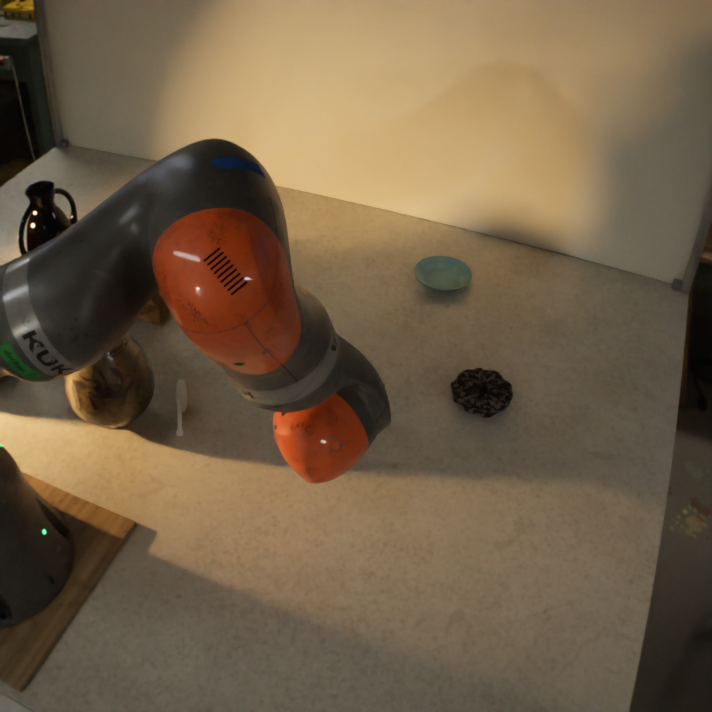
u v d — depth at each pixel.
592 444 1.306
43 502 1.077
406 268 1.663
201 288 0.684
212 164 0.733
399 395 1.383
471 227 1.775
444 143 1.669
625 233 1.632
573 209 1.647
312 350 0.861
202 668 0.991
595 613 1.064
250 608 1.064
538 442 1.308
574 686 0.980
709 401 2.488
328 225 1.779
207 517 1.178
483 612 1.068
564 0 1.376
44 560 1.027
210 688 0.970
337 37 1.603
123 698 0.950
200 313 0.694
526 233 1.729
